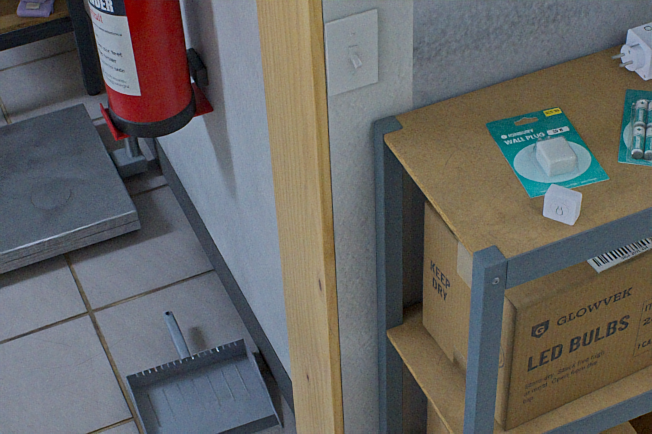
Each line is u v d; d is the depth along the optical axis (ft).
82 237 9.104
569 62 5.809
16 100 10.545
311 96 5.384
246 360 8.441
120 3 6.676
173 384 8.323
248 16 6.142
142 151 10.016
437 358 6.249
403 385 6.967
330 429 7.035
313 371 6.971
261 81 6.300
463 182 5.267
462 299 5.822
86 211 9.168
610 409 5.992
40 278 9.075
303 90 5.464
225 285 8.865
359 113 5.529
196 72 7.291
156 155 9.806
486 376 5.387
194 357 8.327
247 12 6.135
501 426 5.930
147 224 9.423
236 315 8.744
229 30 6.564
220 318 8.730
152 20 6.789
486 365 5.334
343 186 5.778
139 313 8.796
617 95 5.626
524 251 4.970
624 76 5.720
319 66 5.266
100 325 8.733
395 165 5.658
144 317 8.768
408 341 6.335
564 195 4.999
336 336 6.454
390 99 5.551
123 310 8.823
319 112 5.430
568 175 5.267
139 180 9.774
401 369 6.662
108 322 8.749
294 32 5.319
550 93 5.656
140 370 8.434
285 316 7.472
